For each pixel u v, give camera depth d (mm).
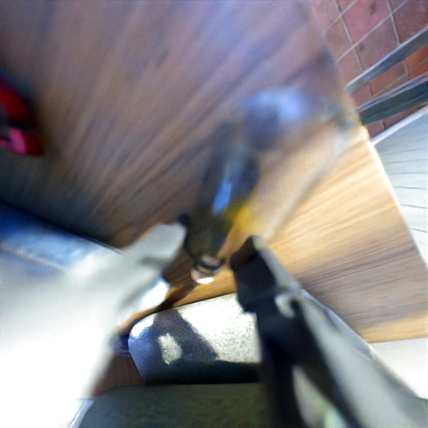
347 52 558
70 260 56
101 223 80
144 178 63
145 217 76
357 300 131
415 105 179
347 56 563
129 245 91
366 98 638
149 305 71
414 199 355
